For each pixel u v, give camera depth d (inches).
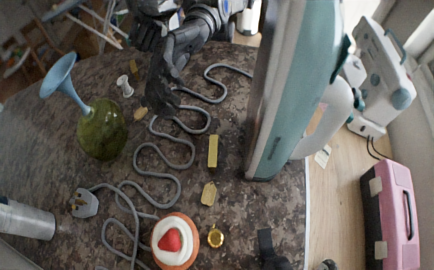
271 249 10.98
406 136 16.48
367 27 12.26
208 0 8.46
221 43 14.78
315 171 18.80
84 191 10.99
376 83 12.73
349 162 19.07
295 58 4.41
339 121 7.06
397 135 18.58
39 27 32.06
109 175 12.26
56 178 12.41
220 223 11.51
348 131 19.97
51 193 12.15
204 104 13.21
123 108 13.41
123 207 11.57
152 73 7.27
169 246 8.34
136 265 11.06
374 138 18.56
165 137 12.57
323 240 17.37
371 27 11.67
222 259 11.10
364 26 12.75
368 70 23.58
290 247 11.16
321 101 6.44
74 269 10.95
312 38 3.74
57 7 25.50
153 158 12.40
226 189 11.90
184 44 8.32
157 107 8.40
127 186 12.06
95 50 60.76
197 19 7.98
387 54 10.49
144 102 9.49
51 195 12.12
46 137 13.44
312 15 3.16
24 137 13.85
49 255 11.12
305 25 3.46
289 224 11.43
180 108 13.11
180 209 11.70
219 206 11.70
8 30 33.50
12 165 13.17
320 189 18.41
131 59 14.75
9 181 12.74
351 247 17.12
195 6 8.09
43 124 13.89
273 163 9.59
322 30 3.45
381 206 14.17
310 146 10.08
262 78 5.83
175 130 12.80
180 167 11.96
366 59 23.37
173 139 12.39
